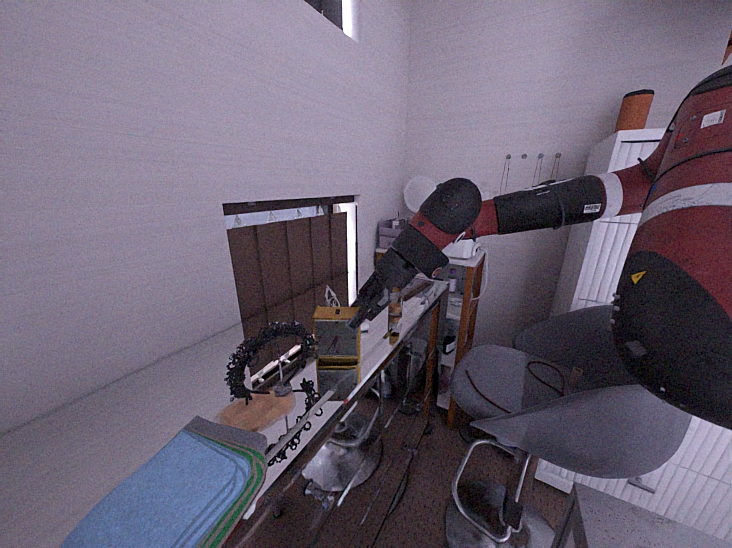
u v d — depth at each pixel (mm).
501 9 1070
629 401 428
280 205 812
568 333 818
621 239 747
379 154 1196
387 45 1107
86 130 421
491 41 1113
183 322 594
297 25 720
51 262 412
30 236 391
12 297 386
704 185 267
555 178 1129
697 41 854
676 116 409
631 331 243
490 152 1221
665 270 241
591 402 451
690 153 304
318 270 1044
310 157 840
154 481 310
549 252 1211
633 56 930
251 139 661
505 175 1216
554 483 1026
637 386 433
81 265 441
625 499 926
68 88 398
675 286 227
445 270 1457
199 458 336
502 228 575
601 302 814
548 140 1106
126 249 488
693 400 210
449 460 1186
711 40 840
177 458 336
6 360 391
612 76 967
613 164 705
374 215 1248
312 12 755
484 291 1293
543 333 872
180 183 545
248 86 632
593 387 728
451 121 1267
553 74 1045
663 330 220
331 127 900
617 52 946
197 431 376
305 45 753
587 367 775
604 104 997
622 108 898
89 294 455
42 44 372
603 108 1001
